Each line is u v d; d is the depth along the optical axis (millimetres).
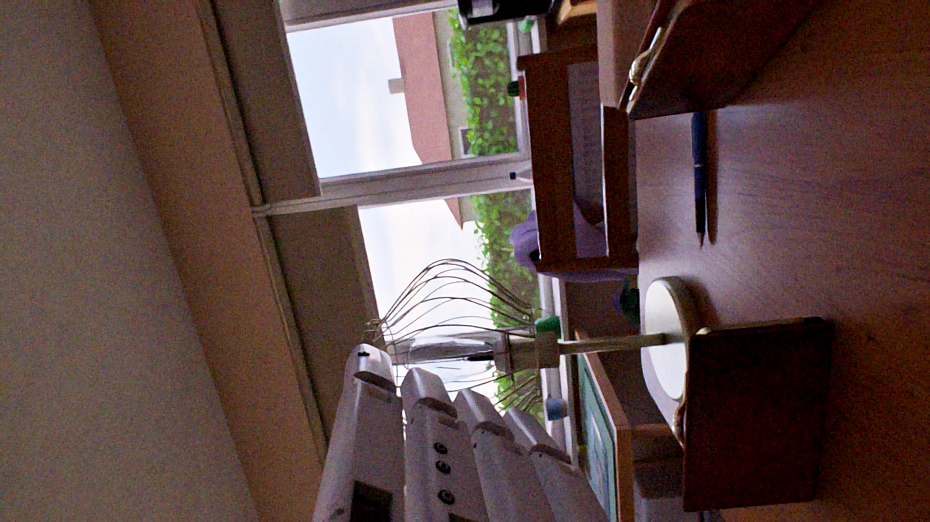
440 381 155
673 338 525
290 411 2359
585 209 1297
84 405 1629
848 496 293
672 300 514
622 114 810
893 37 224
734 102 376
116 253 1835
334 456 95
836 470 301
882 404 257
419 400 134
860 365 270
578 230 1241
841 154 266
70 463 1556
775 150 328
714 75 330
